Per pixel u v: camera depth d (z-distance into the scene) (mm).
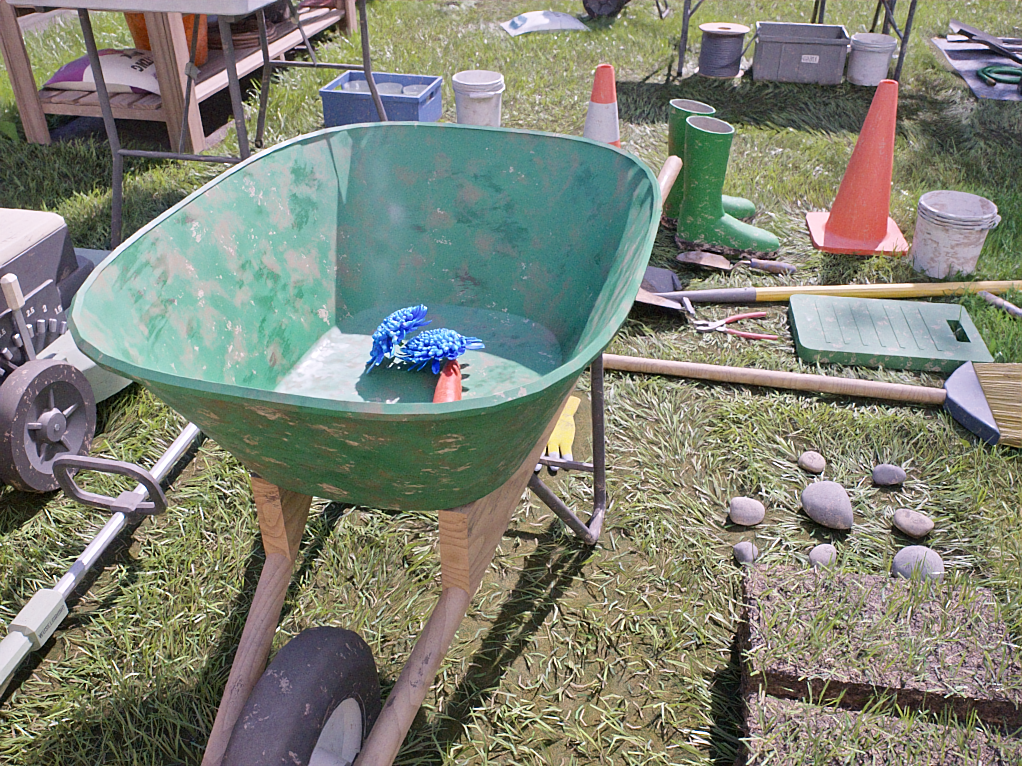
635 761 1234
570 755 1271
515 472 1215
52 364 1674
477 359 1361
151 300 1095
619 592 1528
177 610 1491
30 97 3324
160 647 1384
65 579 1458
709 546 1615
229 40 2193
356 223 1465
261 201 1334
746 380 2040
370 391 1288
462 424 853
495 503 1166
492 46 4688
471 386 1299
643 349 2178
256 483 1139
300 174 1407
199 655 1414
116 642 1435
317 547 1616
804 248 2674
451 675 1384
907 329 2205
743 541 1633
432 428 849
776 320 2312
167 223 1157
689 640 1443
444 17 5242
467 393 1284
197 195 1217
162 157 2399
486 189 1463
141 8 2065
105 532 1547
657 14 5381
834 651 1246
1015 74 4287
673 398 1997
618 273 1225
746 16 5323
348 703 1119
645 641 1441
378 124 1473
